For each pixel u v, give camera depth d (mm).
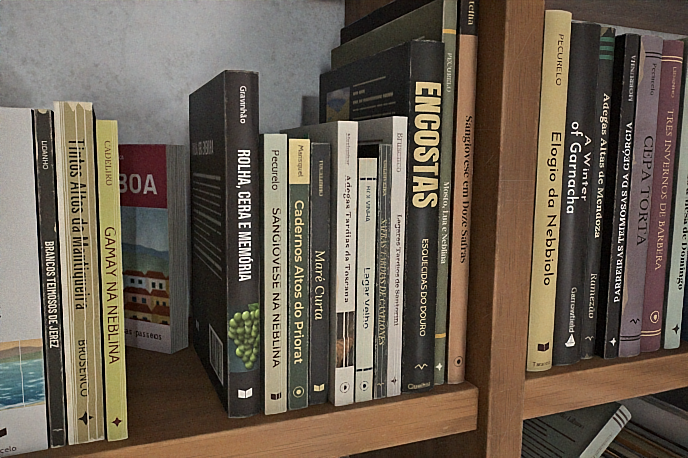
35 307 336
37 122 326
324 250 406
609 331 519
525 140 427
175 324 523
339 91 534
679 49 516
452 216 445
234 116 369
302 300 400
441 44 416
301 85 669
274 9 647
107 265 346
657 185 526
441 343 453
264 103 655
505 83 414
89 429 356
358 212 405
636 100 501
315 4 665
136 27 594
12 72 556
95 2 577
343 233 401
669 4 726
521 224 434
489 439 446
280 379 399
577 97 477
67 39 571
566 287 496
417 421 432
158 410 403
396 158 412
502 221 427
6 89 555
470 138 439
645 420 746
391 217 416
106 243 345
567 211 488
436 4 431
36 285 335
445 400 440
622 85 494
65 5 567
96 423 358
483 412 448
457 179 440
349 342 412
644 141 505
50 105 571
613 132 505
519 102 421
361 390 421
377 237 413
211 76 629
